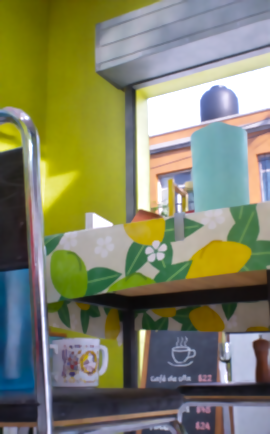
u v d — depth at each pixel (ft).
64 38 17.247
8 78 15.665
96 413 2.603
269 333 6.832
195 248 3.300
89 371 3.035
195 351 11.292
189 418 10.776
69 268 3.705
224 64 14.262
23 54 16.383
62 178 16.135
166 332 11.779
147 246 3.455
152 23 14.060
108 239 3.618
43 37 17.342
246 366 7.259
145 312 6.372
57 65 17.151
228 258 3.180
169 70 14.600
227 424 6.576
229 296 5.703
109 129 15.694
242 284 5.562
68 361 3.020
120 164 15.268
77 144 16.131
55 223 15.915
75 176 15.923
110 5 16.632
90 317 5.980
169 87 15.460
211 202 3.749
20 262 2.596
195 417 10.728
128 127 15.121
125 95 15.395
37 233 2.486
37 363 2.402
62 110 16.675
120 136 15.463
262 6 12.673
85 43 16.792
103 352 3.271
